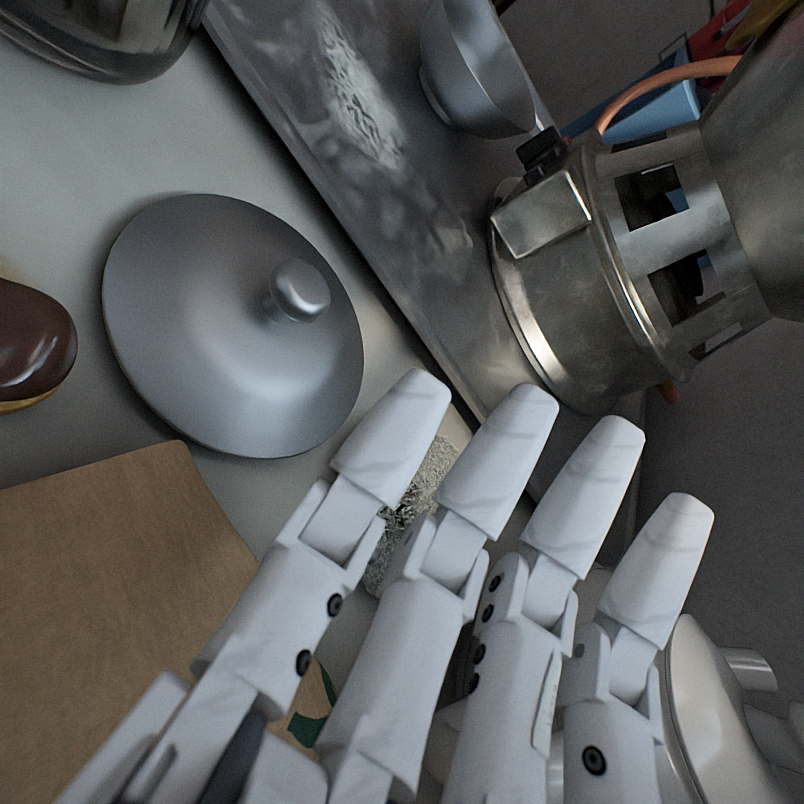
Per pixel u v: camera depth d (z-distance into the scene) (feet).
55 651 0.340
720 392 1.663
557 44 6.972
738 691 0.551
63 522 0.355
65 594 0.345
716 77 4.002
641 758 0.252
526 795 0.212
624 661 0.287
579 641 0.305
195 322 0.475
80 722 0.342
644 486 1.533
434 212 0.985
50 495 0.357
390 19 1.090
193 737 0.170
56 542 0.349
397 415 0.270
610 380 1.135
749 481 1.309
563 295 1.039
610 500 0.307
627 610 0.293
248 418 0.505
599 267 0.986
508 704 0.236
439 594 0.255
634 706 0.283
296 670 0.203
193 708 0.175
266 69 0.731
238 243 0.536
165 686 0.176
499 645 0.263
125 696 0.356
